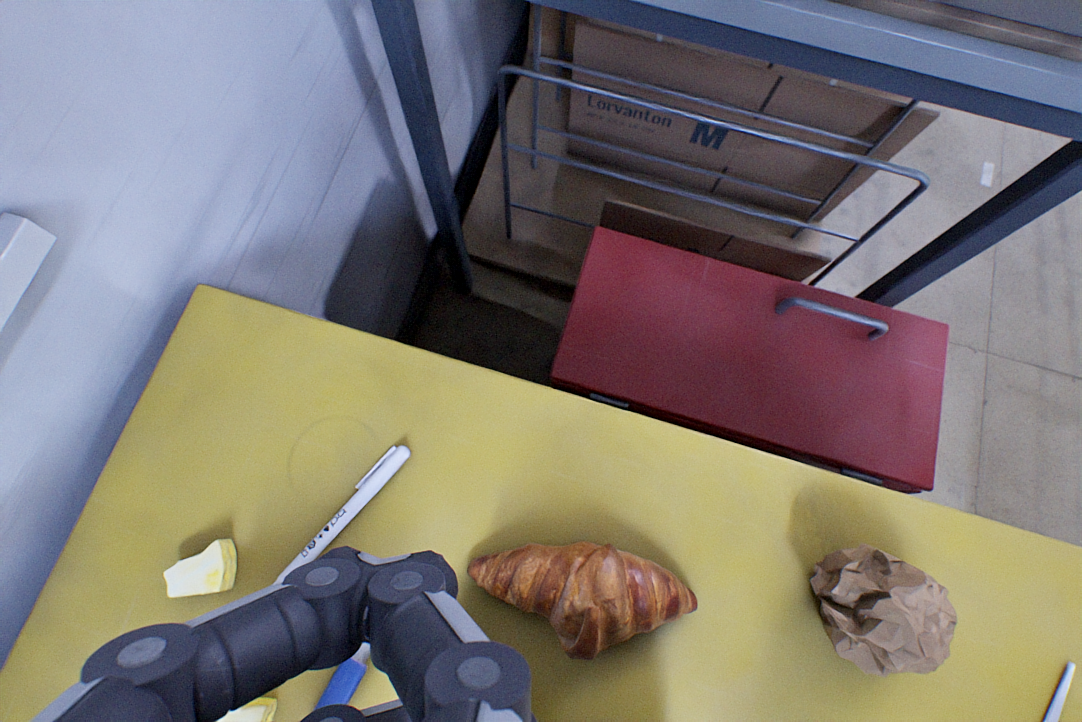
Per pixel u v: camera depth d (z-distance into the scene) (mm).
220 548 428
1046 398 1260
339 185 760
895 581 379
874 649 378
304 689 422
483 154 1391
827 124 927
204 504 457
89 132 395
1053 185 555
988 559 456
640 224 994
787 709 424
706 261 746
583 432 479
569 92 1298
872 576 392
